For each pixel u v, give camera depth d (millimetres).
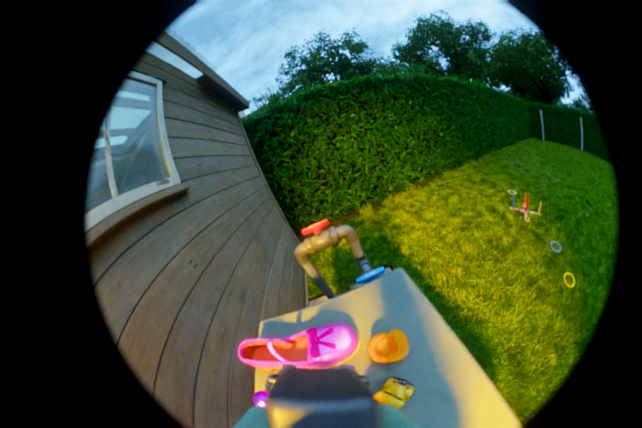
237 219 742
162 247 210
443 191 1953
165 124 207
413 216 1792
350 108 1854
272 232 1184
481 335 482
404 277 306
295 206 2278
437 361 136
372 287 314
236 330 378
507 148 2816
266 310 634
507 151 2607
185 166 376
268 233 1102
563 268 307
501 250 853
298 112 1740
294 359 191
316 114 1747
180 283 239
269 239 1077
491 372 264
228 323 359
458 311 677
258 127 1630
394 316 237
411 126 2166
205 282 354
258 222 1001
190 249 338
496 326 465
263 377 159
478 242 1039
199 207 447
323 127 1877
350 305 290
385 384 123
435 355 146
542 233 648
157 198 201
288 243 1451
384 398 93
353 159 2141
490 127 2569
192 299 260
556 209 642
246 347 193
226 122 807
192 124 404
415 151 2348
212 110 595
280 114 1678
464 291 764
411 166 2523
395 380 125
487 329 488
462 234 1192
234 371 229
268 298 711
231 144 866
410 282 290
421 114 2105
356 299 300
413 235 1459
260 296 654
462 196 1748
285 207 2190
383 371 153
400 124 2091
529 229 757
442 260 1088
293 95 1587
